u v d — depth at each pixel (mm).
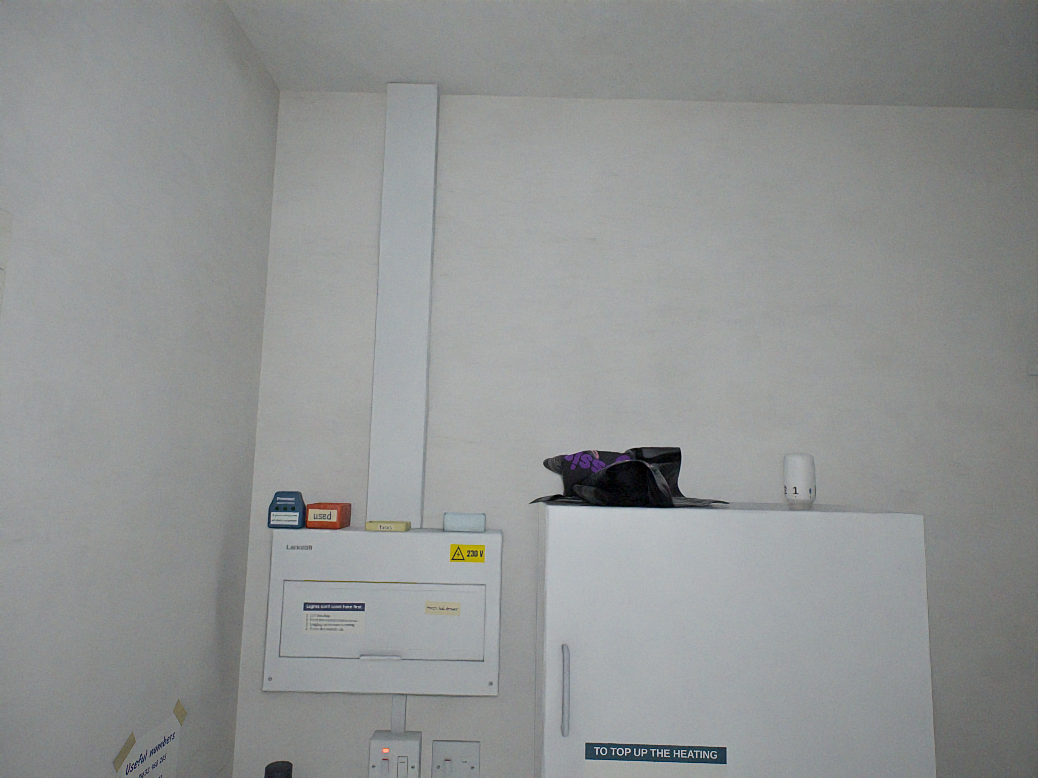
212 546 1061
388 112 1268
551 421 1239
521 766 1166
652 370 1251
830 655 931
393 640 1101
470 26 1110
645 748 915
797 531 952
